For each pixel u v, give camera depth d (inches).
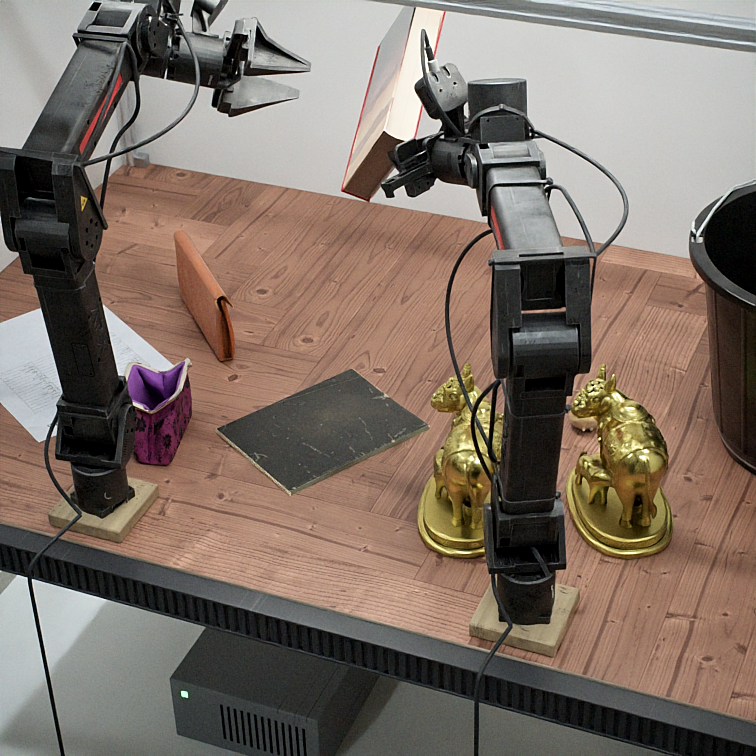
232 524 75.53
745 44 50.32
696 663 67.60
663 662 67.69
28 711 92.40
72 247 66.33
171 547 74.32
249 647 90.04
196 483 78.05
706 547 73.44
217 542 74.52
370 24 93.40
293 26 95.39
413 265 93.80
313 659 89.17
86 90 67.64
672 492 76.64
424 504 75.14
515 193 63.12
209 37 74.32
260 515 76.00
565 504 76.12
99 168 102.15
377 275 93.00
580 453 75.49
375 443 79.96
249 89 76.71
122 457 73.72
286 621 70.49
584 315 58.81
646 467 71.03
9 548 75.26
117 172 103.88
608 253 94.36
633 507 73.67
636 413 72.82
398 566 72.90
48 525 75.78
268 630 71.49
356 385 83.99
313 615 70.64
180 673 88.55
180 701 88.96
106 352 71.79
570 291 58.60
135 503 75.79
